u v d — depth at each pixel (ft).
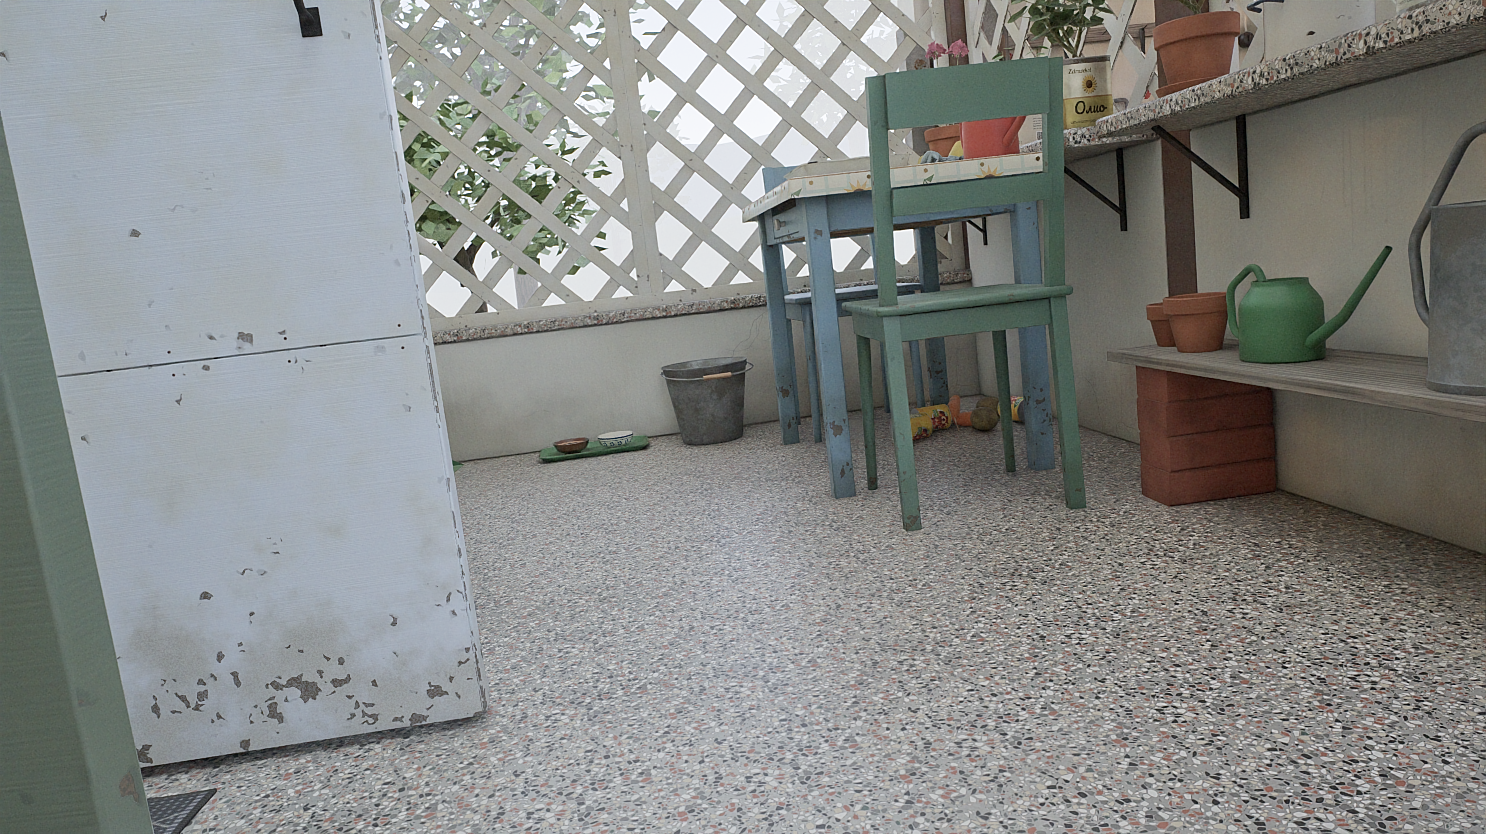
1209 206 6.742
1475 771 3.088
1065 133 7.235
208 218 3.841
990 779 3.361
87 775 0.962
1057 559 5.544
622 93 11.050
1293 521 5.736
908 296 7.302
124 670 4.026
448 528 4.099
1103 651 4.272
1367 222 5.332
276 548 4.031
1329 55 4.516
